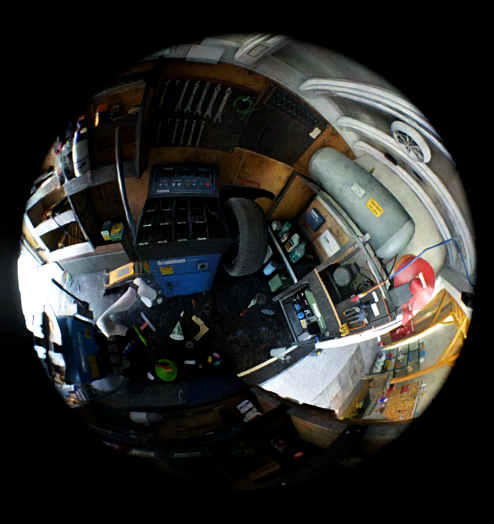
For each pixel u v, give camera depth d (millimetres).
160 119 316
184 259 738
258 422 213
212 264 906
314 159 819
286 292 1372
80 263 613
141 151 403
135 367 643
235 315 1329
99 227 659
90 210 499
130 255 1037
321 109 410
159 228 588
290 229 1705
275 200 1353
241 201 819
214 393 506
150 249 523
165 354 856
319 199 1481
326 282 990
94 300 711
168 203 723
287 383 1476
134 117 180
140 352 751
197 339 1000
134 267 1038
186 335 1037
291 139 719
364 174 541
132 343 679
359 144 616
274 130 635
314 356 1716
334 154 678
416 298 314
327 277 1033
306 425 177
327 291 936
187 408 332
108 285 834
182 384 679
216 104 362
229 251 1190
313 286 1101
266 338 1283
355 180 592
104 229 659
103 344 555
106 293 796
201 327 1075
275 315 1493
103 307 749
